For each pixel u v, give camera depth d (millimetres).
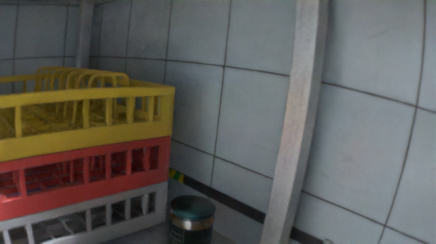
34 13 894
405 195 404
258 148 611
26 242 522
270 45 545
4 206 431
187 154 769
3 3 798
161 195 670
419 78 356
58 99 448
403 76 375
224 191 698
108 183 565
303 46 423
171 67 759
